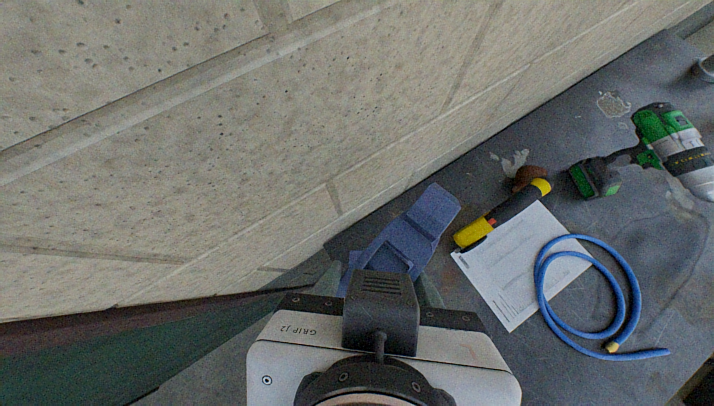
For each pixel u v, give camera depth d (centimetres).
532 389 49.9
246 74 13.7
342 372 8.1
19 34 8.1
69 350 29.9
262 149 19.7
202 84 13.0
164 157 15.2
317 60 15.6
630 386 49.8
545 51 38.0
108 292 24.1
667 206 62.7
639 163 51.9
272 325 10.9
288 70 15.0
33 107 9.7
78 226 15.8
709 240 59.5
